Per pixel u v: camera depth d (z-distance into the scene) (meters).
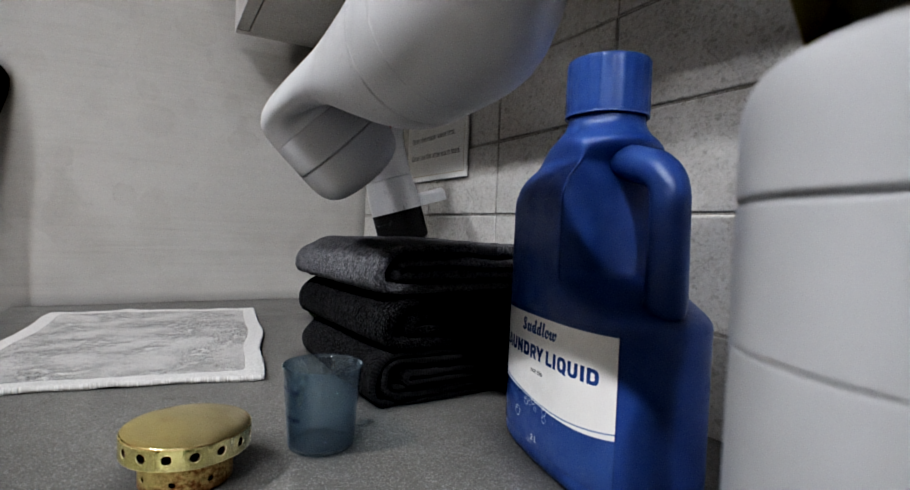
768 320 0.092
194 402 0.451
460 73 0.216
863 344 0.076
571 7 0.586
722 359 0.421
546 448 0.337
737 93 0.415
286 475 0.327
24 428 0.383
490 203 0.722
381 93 0.259
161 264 0.976
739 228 0.107
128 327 0.724
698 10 0.447
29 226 0.878
